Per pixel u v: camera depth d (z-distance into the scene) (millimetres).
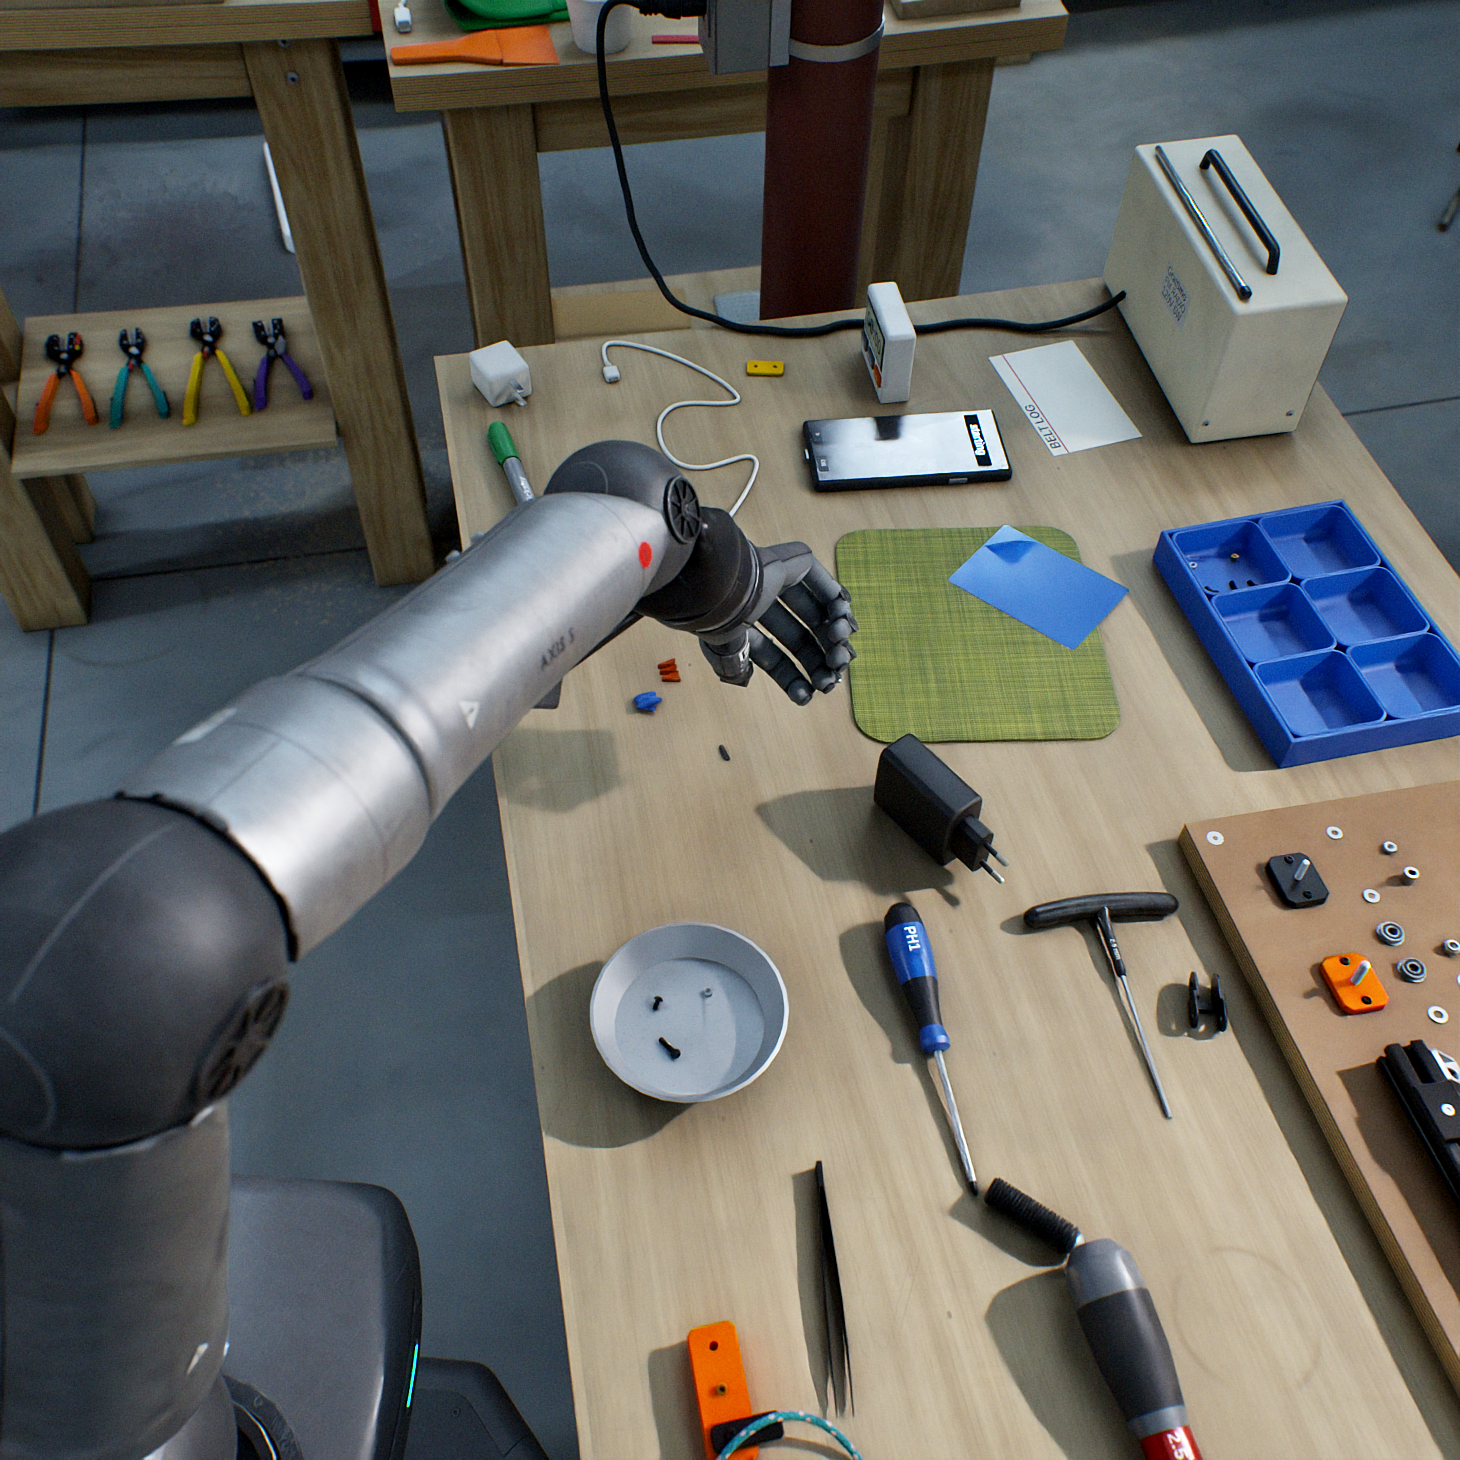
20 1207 475
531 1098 1795
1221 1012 882
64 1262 496
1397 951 902
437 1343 1625
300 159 1787
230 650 2228
